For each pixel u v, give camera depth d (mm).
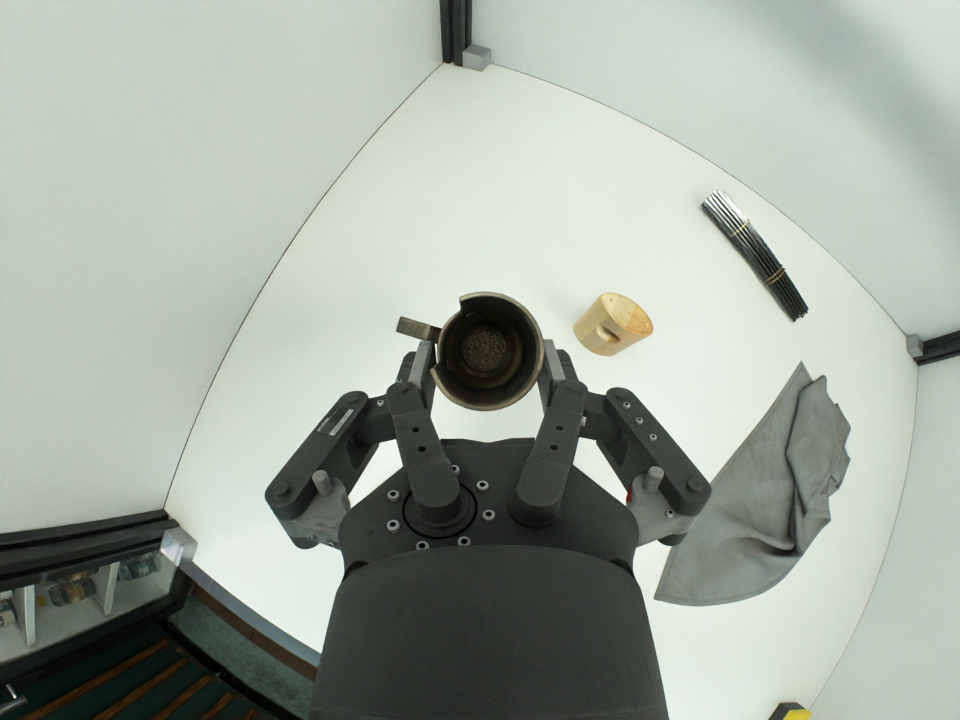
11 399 143
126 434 299
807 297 472
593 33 405
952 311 316
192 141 239
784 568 356
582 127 517
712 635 372
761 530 388
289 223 445
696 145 503
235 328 438
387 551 85
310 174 430
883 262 402
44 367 175
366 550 85
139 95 161
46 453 188
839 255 477
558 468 97
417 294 457
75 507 231
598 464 421
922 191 242
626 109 516
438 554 60
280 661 995
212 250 337
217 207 314
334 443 118
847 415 434
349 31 320
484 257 467
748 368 446
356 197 484
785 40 243
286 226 442
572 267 467
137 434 317
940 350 372
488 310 178
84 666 459
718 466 420
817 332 460
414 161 496
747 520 399
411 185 488
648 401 436
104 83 126
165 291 296
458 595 52
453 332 193
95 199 174
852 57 190
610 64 446
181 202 265
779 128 370
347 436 125
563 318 454
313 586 386
